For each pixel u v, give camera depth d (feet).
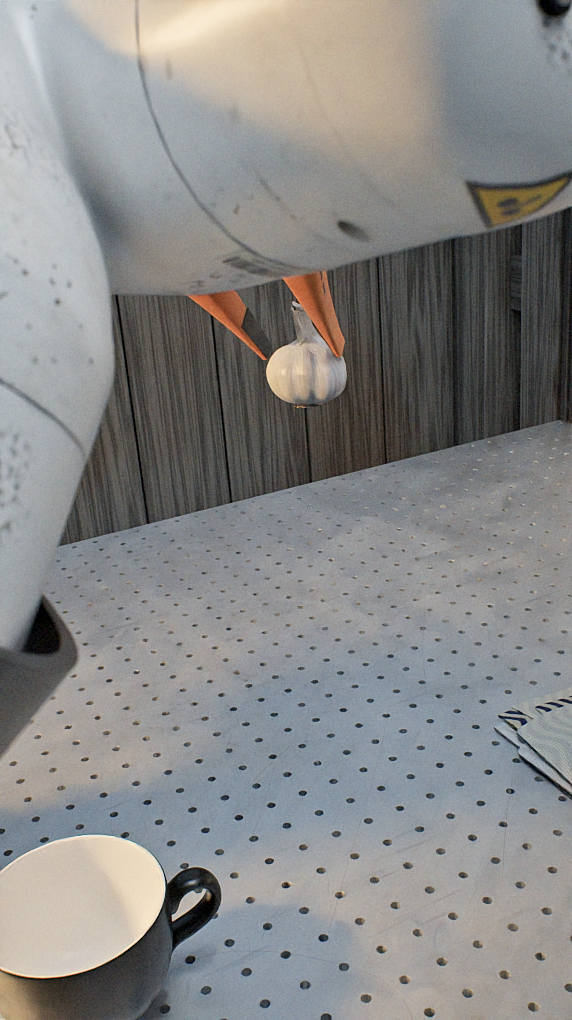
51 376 0.559
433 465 4.330
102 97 0.696
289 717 2.689
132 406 5.163
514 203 0.608
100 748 2.625
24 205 0.559
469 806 2.310
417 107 0.554
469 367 5.804
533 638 2.965
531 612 3.106
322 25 0.557
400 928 1.996
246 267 0.758
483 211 0.617
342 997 1.856
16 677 0.507
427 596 3.252
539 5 0.530
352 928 2.005
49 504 0.580
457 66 0.535
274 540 3.741
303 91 0.588
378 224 0.657
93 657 3.056
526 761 2.444
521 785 2.364
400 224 0.654
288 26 0.574
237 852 2.229
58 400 0.567
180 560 3.643
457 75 0.538
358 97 0.567
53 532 0.594
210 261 0.761
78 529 5.223
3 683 0.502
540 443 4.484
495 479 4.129
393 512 3.897
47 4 0.751
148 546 3.781
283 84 0.594
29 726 2.743
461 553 3.522
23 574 0.564
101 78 0.693
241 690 2.827
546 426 4.686
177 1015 1.847
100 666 3.006
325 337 2.230
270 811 2.347
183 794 2.428
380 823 2.281
